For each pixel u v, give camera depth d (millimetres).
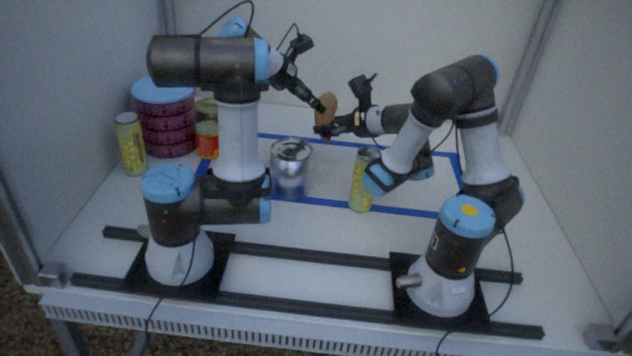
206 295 775
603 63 946
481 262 933
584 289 891
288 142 1048
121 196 1014
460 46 1291
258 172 715
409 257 892
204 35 1335
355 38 1304
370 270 890
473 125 734
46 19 774
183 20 1312
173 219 715
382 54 1327
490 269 890
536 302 854
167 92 1084
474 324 726
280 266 880
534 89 1270
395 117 872
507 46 1279
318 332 766
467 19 1242
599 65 961
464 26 1255
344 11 1258
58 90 836
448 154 1283
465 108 715
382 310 787
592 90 979
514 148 1346
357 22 1274
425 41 1291
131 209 981
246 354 1563
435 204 1085
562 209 1053
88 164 978
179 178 713
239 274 854
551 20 1185
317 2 1249
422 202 1087
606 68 934
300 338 766
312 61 1359
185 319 765
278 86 970
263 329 762
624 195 836
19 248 724
